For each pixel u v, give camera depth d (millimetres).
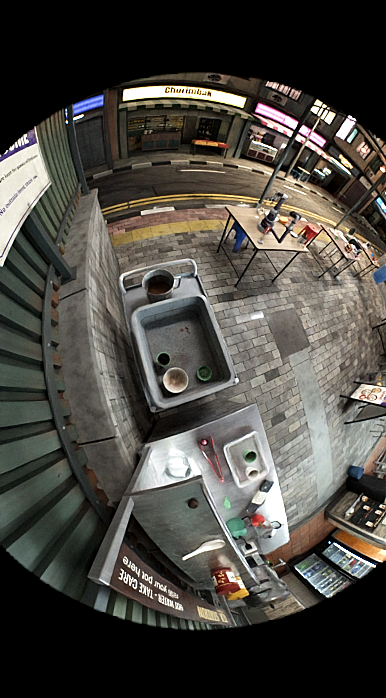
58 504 180
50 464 248
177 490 304
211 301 1887
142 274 1836
